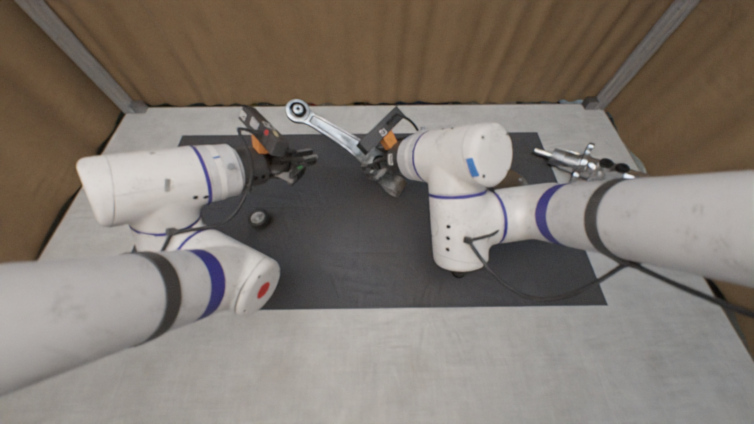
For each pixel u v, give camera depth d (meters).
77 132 0.953
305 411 0.638
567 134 1.060
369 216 0.885
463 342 0.709
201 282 0.346
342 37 0.910
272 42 0.933
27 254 0.797
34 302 0.204
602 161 0.864
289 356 0.693
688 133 0.846
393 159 0.594
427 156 0.486
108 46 0.930
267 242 0.841
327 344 0.706
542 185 0.485
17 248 0.776
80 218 0.882
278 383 0.665
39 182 0.837
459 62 0.995
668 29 0.864
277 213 0.890
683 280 0.787
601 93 1.088
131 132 1.063
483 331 0.721
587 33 0.917
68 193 0.913
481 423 0.628
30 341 0.198
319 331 0.721
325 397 0.651
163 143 1.036
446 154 0.449
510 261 0.813
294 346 0.704
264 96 1.121
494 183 0.440
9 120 0.759
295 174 0.544
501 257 0.819
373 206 0.903
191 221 0.466
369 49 0.953
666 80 0.895
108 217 0.375
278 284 0.779
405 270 0.799
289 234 0.854
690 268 0.258
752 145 0.699
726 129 0.745
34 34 0.829
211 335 0.716
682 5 0.803
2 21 0.753
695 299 0.761
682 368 0.681
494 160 0.429
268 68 0.998
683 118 0.853
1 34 0.752
